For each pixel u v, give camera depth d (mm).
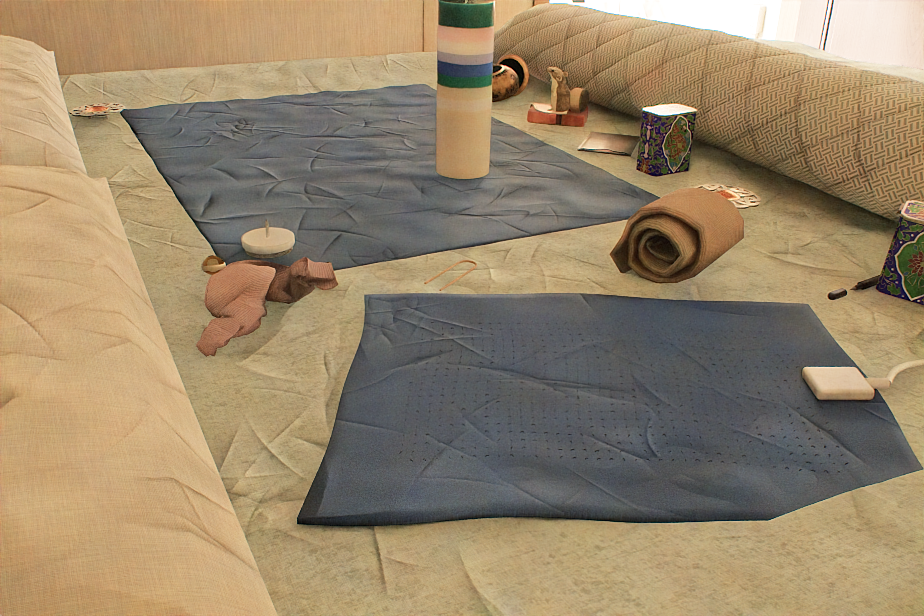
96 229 630
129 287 582
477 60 1026
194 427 466
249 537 510
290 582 478
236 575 360
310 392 647
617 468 565
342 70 1558
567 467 565
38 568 321
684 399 642
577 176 1102
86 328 474
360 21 2551
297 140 1222
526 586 472
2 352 428
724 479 557
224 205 986
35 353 434
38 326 459
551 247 902
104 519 348
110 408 412
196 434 459
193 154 1151
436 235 919
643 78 1280
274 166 1112
